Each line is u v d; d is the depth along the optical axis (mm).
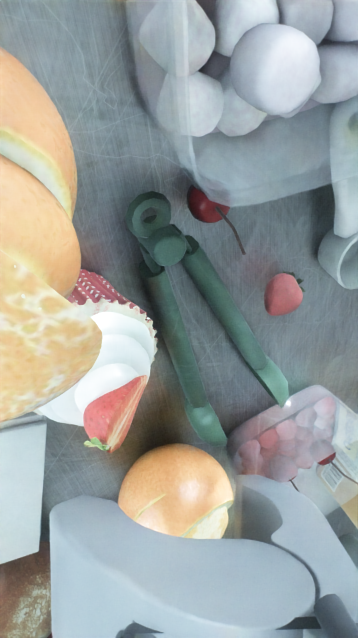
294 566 149
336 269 277
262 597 135
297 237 282
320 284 320
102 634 152
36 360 81
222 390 344
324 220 283
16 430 227
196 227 243
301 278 307
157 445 350
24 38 161
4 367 79
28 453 240
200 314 284
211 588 139
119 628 145
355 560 693
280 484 220
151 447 348
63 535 174
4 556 288
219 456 403
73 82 176
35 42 163
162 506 293
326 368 393
